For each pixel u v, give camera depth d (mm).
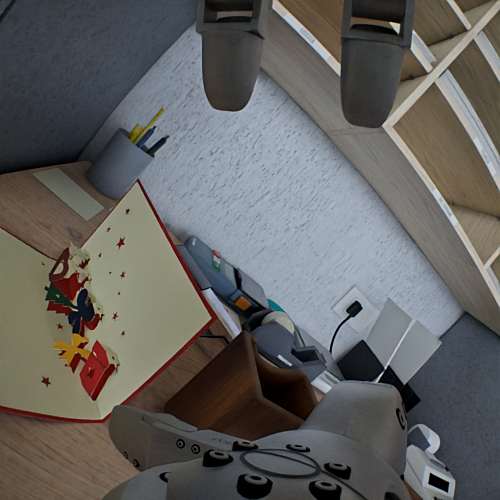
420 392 759
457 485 511
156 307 204
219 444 104
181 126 587
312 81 443
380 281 745
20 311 192
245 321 528
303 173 644
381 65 98
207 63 114
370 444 81
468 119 410
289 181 646
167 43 501
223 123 595
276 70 516
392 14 92
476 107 486
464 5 418
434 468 464
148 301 210
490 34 424
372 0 90
